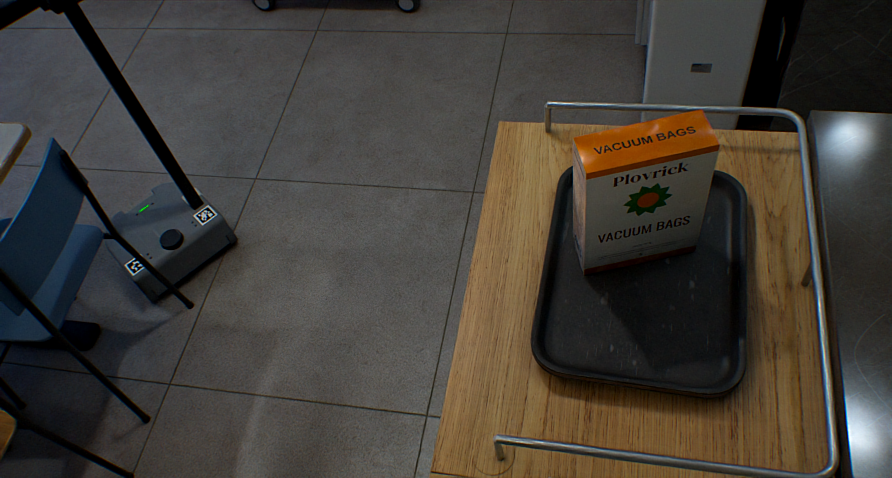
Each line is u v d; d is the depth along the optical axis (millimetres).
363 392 2206
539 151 1227
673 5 2189
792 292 1022
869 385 894
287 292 2447
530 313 1057
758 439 916
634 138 907
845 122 1125
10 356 2451
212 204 2712
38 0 1813
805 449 901
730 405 945
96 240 2076
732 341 972
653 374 966
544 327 1020
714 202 1105
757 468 833
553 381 994
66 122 3081
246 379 2284
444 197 2586
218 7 3391
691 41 2280
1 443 1754
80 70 3267
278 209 2657
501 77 2887
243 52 3183
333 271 2470
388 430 2129
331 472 2082
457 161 2673
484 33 3048
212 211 2477
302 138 2843
